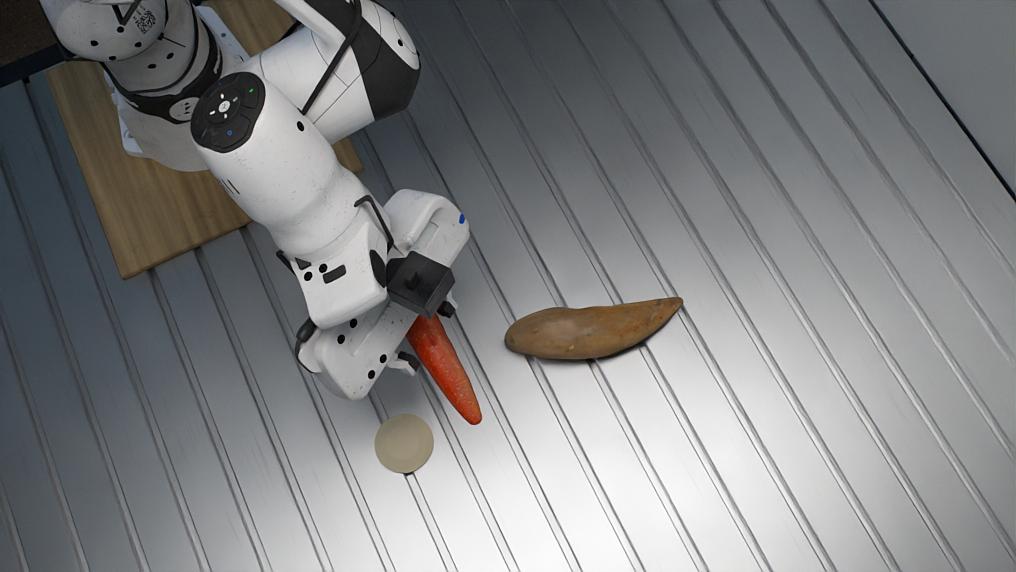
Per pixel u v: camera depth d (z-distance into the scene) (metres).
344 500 1.172
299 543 1.158
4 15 2.419
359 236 0.914
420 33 1.378
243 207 0.882
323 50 0.903
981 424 1.169
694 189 1.282
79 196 1.317
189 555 1.159
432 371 1.045
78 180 1.325
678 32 1.373
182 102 1.198
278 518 1.168
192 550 1.161
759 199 1.274
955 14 1.218
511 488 1.168
